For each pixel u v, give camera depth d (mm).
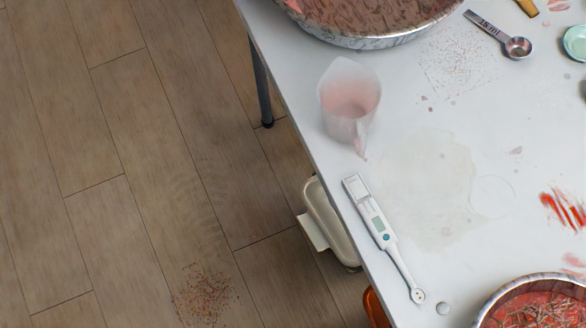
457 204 1262
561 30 1408
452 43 1391
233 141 2117
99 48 2237
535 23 1413
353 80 1356
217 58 2226
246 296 1938
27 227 2001
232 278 1957
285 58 1372
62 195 2042
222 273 1962
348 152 1298
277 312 1922
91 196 2042
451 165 1291
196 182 2065
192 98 2171
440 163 1292
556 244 1235
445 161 1294
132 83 2189
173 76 2200
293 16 1253
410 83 1355
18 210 2021
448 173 1285
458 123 1324
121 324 1899
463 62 1374
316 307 1929
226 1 2310
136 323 1901
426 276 1211
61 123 2132
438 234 1240
